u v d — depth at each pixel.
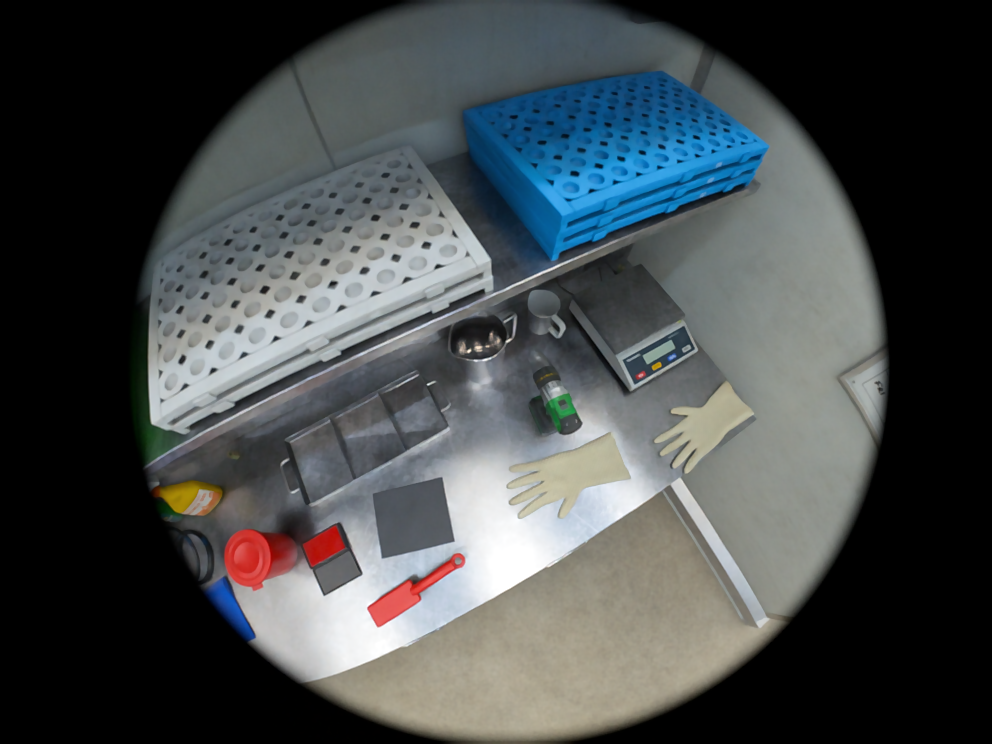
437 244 0.418
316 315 0.374
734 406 0.933
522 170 0.435
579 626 1.434
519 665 1.363
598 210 0.447
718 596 1.472
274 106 0.373
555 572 1.533
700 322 1.041
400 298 0.385
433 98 0.481
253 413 0.399
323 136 0.447
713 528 1.474
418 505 0.821
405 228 0.429
